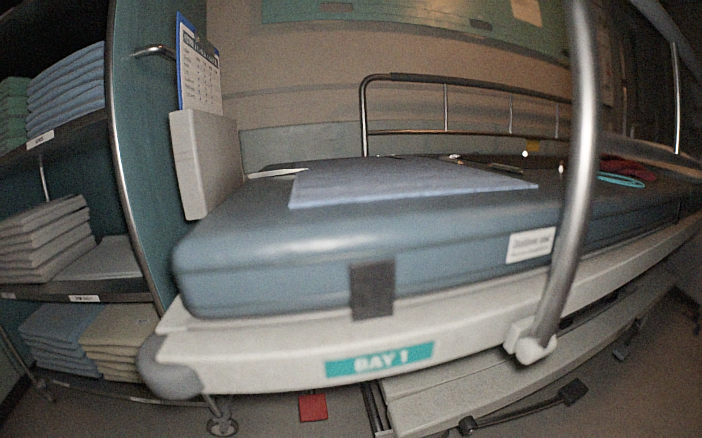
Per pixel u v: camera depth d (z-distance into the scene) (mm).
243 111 847
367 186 325
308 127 881
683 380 374
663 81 1106
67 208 560
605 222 259
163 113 469
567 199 163
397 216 224
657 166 593
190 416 673
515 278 262
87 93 343
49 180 702
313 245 204
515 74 941
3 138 301
